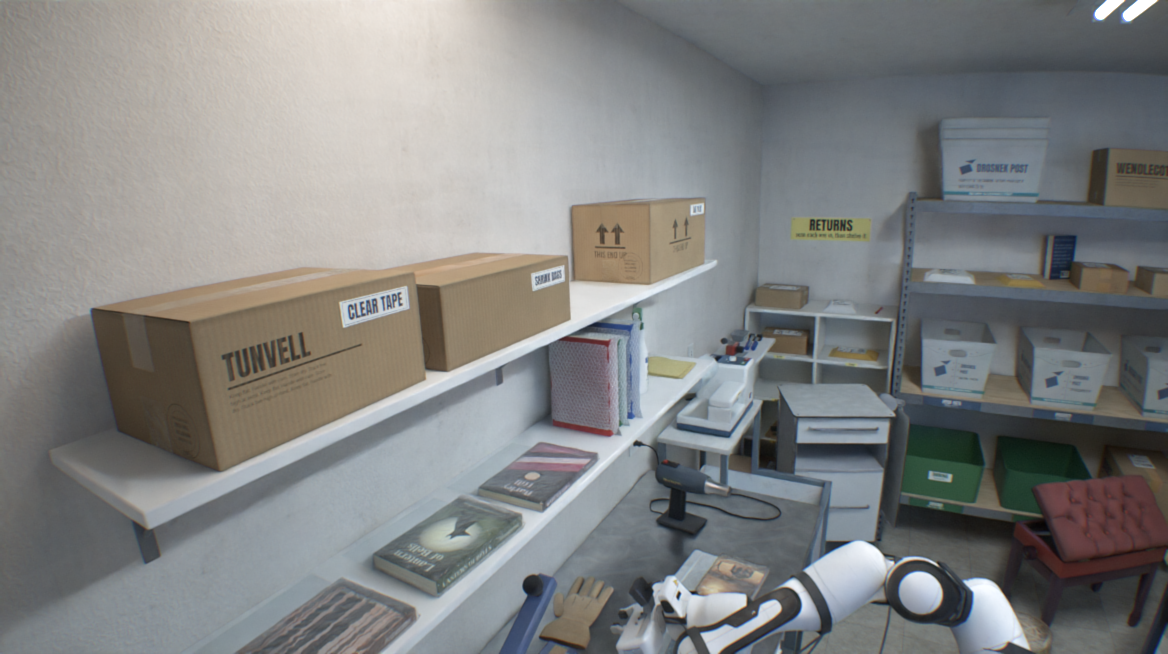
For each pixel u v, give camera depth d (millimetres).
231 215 783
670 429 2281
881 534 3160
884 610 2578
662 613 1181
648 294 1427
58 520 614
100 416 654
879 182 3161
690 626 1144
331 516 977
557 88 1466
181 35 690
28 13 529
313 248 905
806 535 1765
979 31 1968
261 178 816
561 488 1158
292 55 834
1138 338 2654
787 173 3389
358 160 963
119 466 566
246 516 838
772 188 3450
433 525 1018
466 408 1268
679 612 1158
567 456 1285
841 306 3161
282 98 829
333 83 903
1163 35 1666
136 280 680
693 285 2537
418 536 986
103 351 622
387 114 1006
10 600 561
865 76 3022
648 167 2003
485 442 1338
